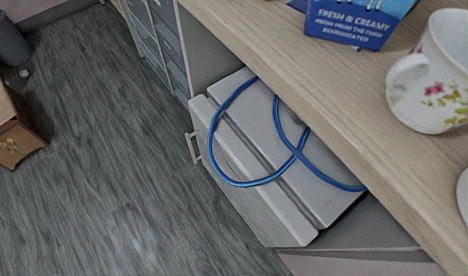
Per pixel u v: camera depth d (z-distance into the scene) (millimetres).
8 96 970
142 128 1141
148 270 857
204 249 899
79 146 1089
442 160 170
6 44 1205
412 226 164
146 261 872
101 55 1370
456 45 166
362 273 323
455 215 150
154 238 912
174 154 1081
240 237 922
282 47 222
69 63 1340
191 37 487
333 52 221
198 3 257
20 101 1124
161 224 938
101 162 1055
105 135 1119
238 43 236
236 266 872
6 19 1165
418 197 156
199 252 893
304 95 196
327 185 496
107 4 1615
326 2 193
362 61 217
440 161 170
